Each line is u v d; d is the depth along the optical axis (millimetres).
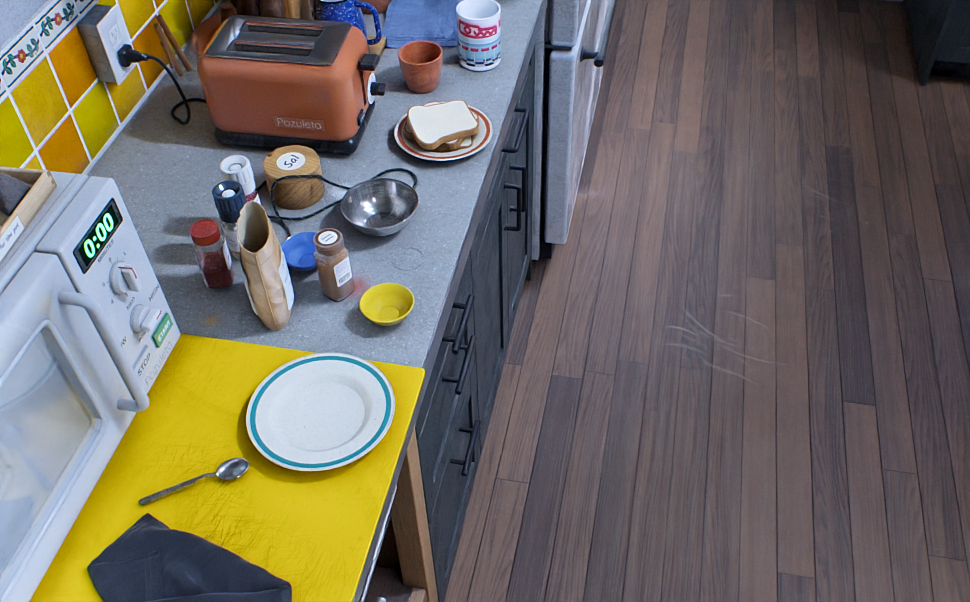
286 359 1332
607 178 3048
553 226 2633
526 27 1947
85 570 1113
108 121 1687
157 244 1510
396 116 1739
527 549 2143
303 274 1458
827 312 2629
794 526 2172
